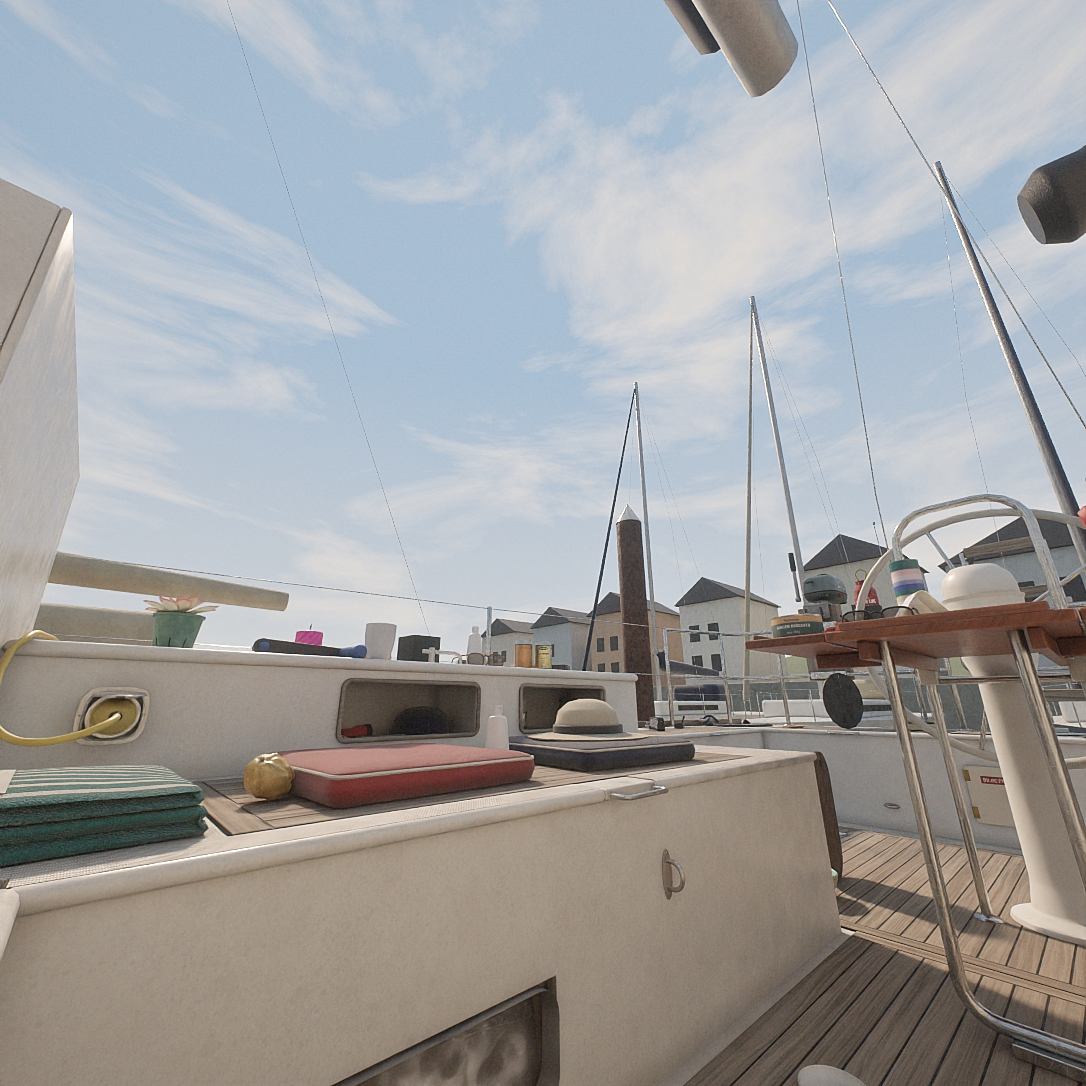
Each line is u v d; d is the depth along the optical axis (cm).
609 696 181.3
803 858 123.7
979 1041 85.4
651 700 677.1
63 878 40.7
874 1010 94.2
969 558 159.8
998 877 165.4
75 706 87.6
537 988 66.7
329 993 51.0
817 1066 68.6
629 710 186.8
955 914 136.6
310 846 52.1
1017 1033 82.5
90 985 40.3
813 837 130.0
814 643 112.5
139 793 51.0
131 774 58.9
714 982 90.7
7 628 83.5
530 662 178.8
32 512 77.5
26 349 52.4
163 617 112.7
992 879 163.4
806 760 136.4
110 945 41.6
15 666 83.9
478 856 65.7
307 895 51.8
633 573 729.7
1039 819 132.8
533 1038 118.3
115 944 41.8
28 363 54.4
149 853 47.4
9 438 55.2
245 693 105.2
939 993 99.6
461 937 61.5
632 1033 75.5
